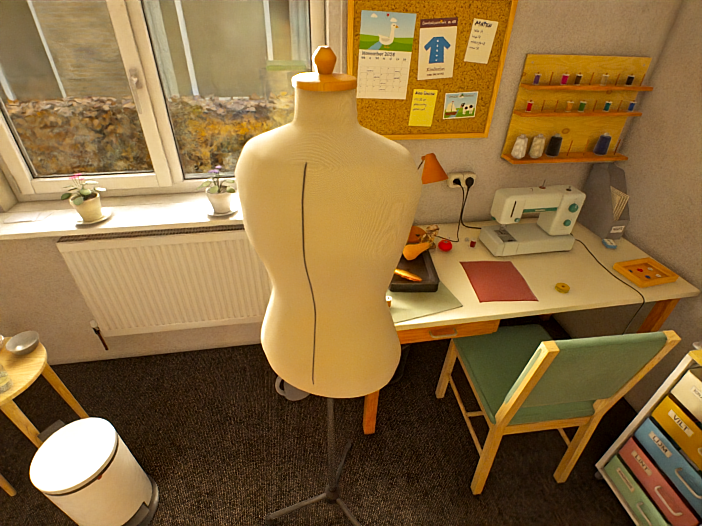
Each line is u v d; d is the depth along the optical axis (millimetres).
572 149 1784
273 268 708
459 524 1444
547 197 1573
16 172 1508
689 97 1493
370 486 1558
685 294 1491
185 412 1824
